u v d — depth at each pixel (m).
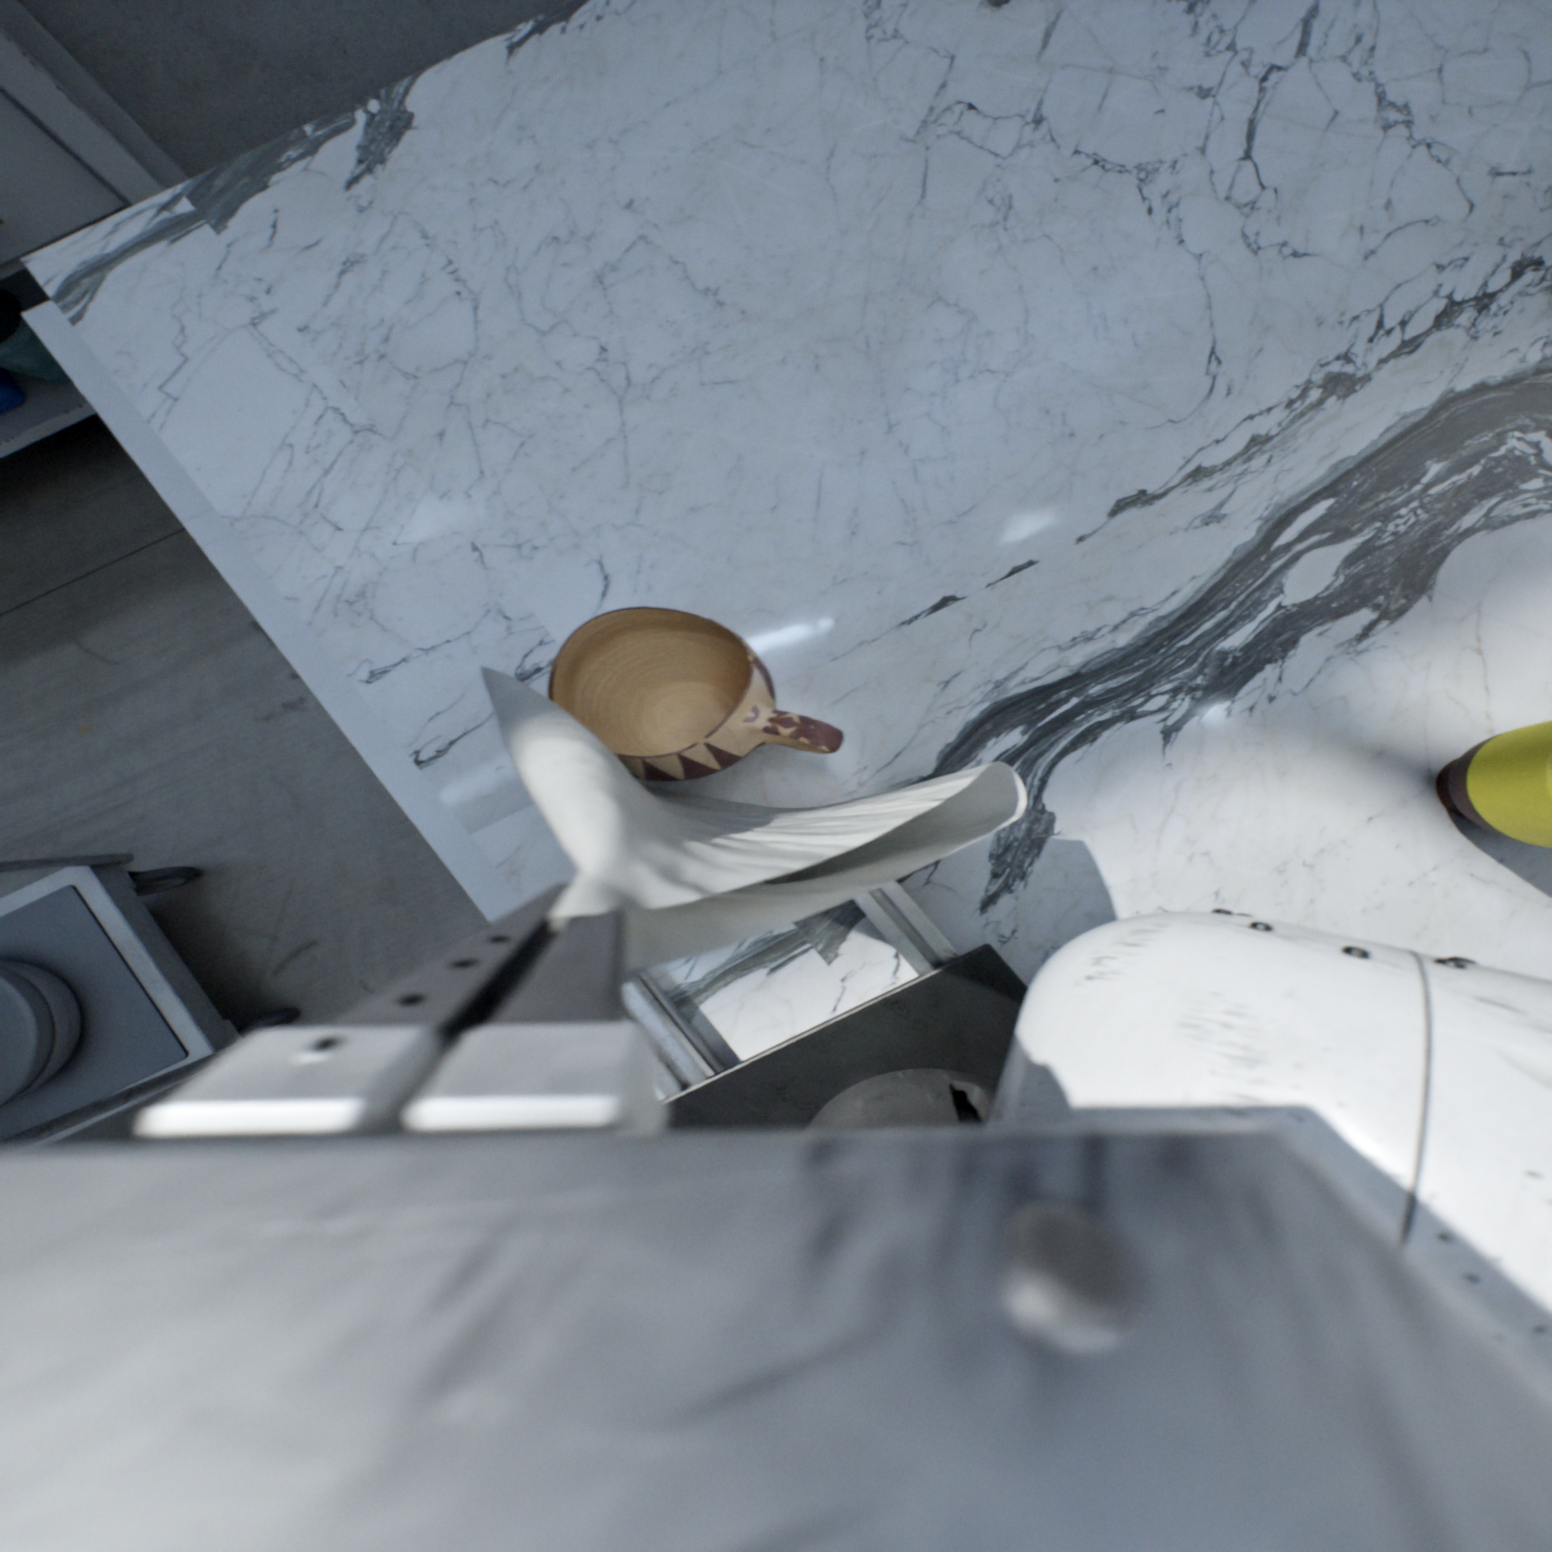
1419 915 0.344
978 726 0.365
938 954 0.324
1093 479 0.377
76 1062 0.916
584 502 0.390
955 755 0.364
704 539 0.384
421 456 0.398
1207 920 0.140
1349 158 0.392
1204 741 0.359
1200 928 0.136
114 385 0.416
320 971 1.119
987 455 0.382
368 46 1.036
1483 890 0.344
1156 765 0.358
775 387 0.392
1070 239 0.394
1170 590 0.368
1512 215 0.383
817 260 0.400
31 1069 0.839
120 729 1.182
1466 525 0.365
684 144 0.413
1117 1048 0.119
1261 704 0.359
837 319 0.395
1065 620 0.369
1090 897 0.353
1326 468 0.372
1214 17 0.406
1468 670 0.356
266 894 1.138
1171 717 0.361
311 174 0.423
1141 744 0.360
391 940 1.119
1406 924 0.344
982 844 0.358
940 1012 0.315
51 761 1.182
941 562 0.376
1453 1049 0.093
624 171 0.413
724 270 0.402
